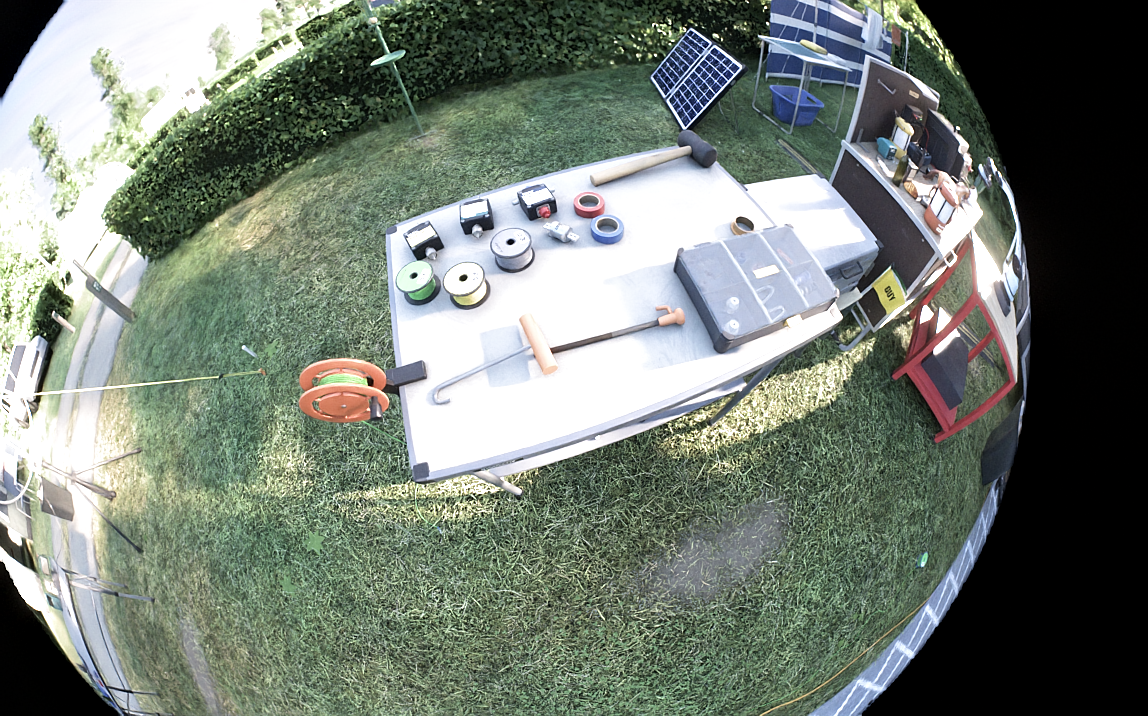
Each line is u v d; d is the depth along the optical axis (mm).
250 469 1348
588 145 1898
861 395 869
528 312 576
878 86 385
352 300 1676
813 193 638
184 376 1791
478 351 562
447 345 580
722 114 1863
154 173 1991
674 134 1831
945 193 278
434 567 1012
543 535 1010
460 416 515
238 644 876
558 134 2028
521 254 587
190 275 2407
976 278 291
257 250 2216
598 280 576
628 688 632
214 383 1671
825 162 1479
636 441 1092
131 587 1041
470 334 580
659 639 719
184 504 1318
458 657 825
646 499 988
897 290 528
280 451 1366
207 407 1584
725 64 1425
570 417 478
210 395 1628
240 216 2610
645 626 764
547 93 2380
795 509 786
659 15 1982
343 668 823
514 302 592
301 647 880
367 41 1864
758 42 2038
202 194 2475
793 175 1469
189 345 1917
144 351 2132
